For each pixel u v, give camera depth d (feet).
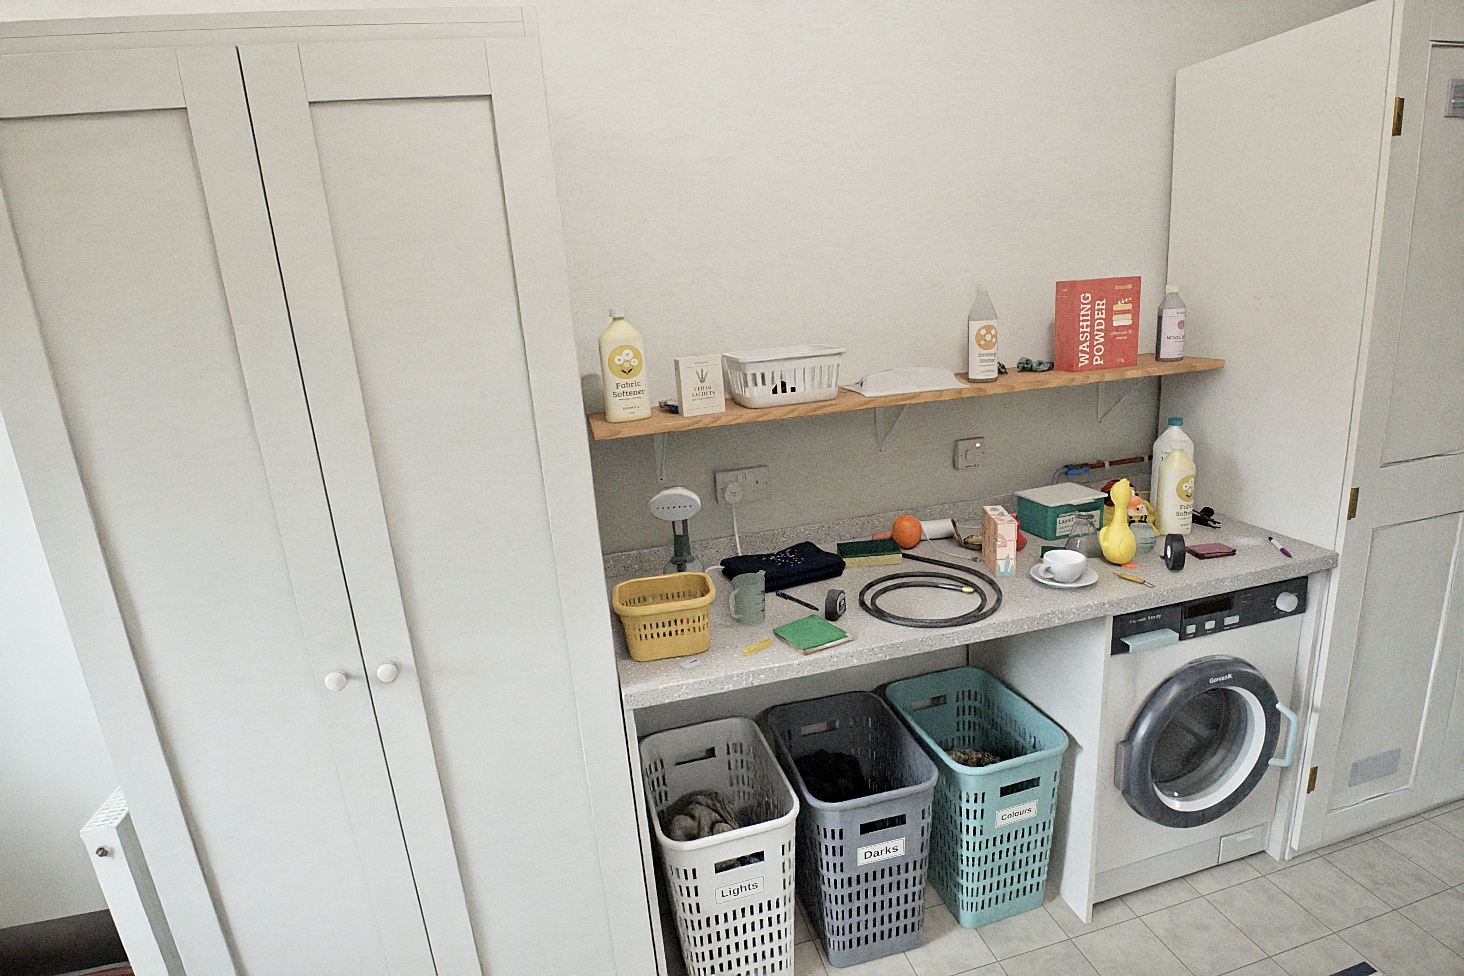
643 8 5.514
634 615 4.698
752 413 5.498
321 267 3.672
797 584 5.860
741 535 6.590
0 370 3.436
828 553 6.097
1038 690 6.306
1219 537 6.181
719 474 6.350
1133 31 6.458
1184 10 6.526
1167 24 6.518
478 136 3.731
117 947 6.142
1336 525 5.685
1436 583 6.061
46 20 3.236
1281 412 6.021
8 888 5.826
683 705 6.890
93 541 3.696
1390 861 6.321
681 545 5.656
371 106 3.589
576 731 4.584
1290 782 6.263
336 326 3.748
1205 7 6.567
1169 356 6.459
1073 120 6.511
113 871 4.336
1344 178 5.268
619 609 4.732
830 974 5.791
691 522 6.510
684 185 5.870
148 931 4.467
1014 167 6.480
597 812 4.715
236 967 4.407
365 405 3.887
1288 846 6.428
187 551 3.837
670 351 6.137
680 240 5.958
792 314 6.308
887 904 5.730
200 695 4.011
